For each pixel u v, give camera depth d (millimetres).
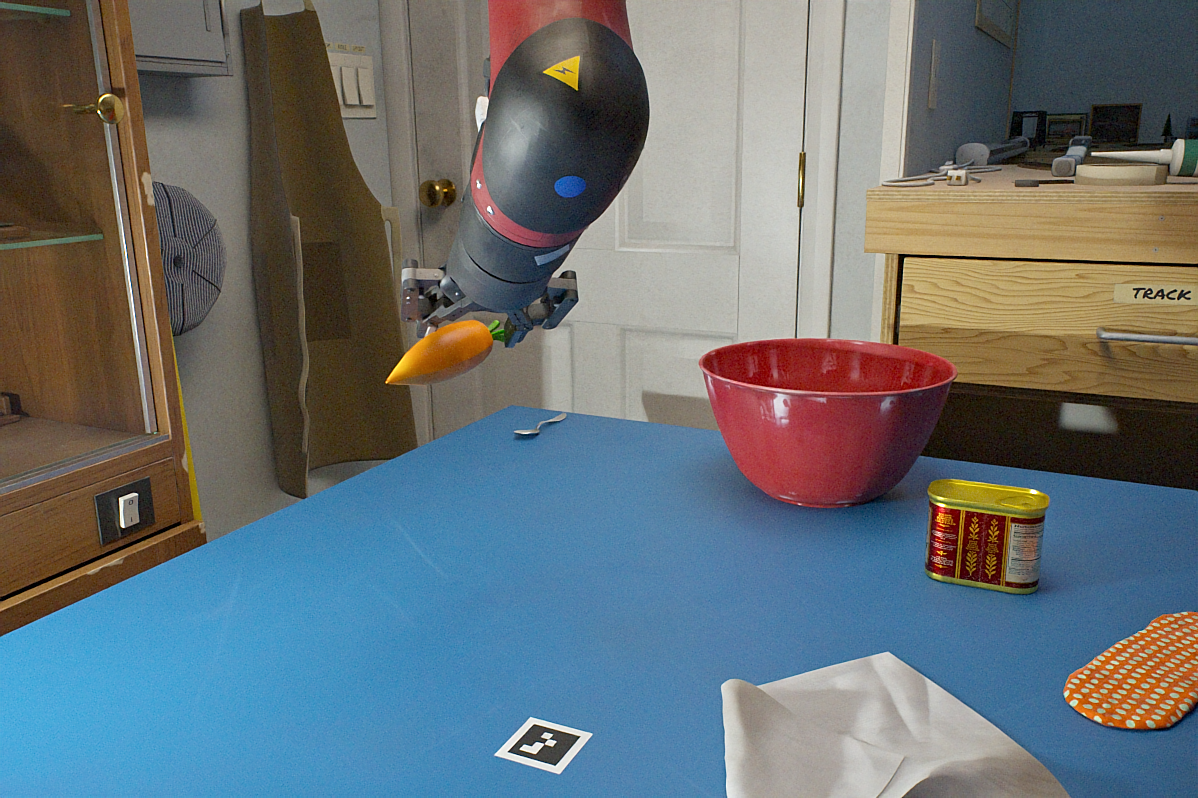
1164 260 1280
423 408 2156
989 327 1373
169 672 806
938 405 1081
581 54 555
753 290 1786
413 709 748
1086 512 1110
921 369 1205
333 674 798
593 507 1142
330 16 1855
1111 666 784
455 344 813
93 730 730
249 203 1724
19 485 1006
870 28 1600
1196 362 1277
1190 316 1268
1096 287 1305
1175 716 721
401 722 732
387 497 1183
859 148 1649
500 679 786
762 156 1724
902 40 1578
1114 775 664
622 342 1932
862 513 1114
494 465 1291
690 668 798
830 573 965
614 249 1887
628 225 1875
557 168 571
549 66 551
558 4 576
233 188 1689
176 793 659
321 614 898
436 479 1242
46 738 722
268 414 1812
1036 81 3957
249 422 1773
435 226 2049
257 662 818
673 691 766
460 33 1927
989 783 641
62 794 661
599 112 552
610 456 1320
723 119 1747
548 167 571
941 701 747
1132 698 741
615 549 1027
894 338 1463
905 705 742
